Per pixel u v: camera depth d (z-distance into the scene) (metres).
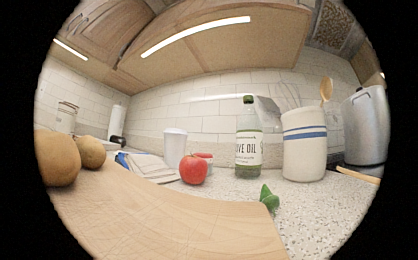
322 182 0.099
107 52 0.279
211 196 0.138
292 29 0.168
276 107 0.321
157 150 0.488
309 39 0.275
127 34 0.357
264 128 0.359
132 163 0.166
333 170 0.119
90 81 0.344
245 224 0.050
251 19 0.184
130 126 0.656
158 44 0.288
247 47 0.314
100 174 0.072
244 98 0.290
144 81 0.558
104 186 0.055
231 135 0.396
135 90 0.663
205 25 0.226
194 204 0.082
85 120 0.344
